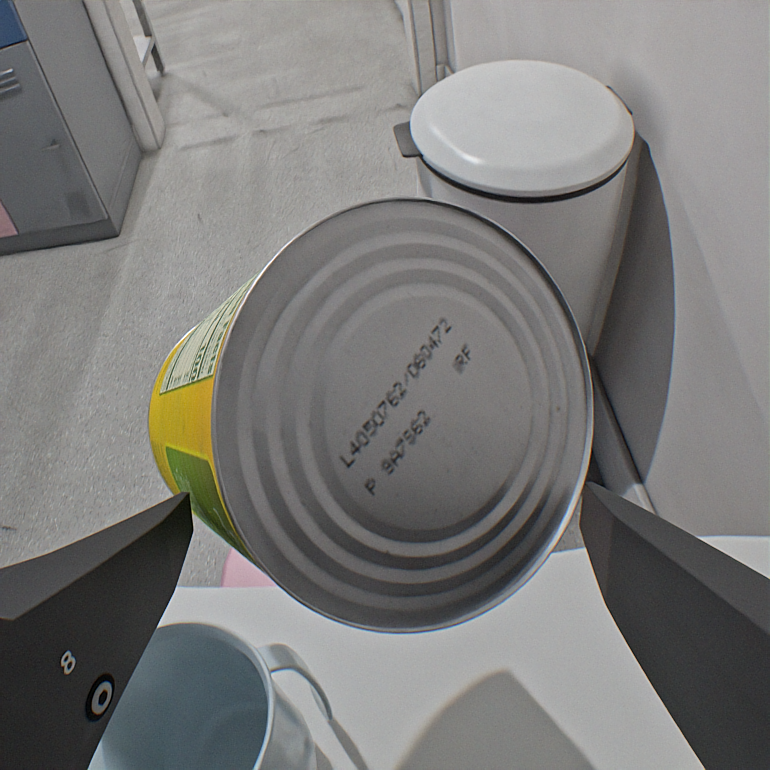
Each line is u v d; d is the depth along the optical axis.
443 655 0.208
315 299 0.096
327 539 0.082
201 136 2.122
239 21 2.904
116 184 1.848
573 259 0.627
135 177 2.028
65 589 0.075
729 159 0.467
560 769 0.172
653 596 0.067
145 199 1.913
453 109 0.690
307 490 0.084
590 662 0.189
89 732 0.074
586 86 0.647
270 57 2.476
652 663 0.068
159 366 1.358
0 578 0.076
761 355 0.452
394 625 0.078
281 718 0.156
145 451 1.182
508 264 0.104
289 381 0.090
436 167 0.660
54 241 1.841
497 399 0.094
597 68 0.742
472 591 0.081
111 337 1.475
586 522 0.088
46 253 1.837
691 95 0.513
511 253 0.105
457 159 0.637
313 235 0.100
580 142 0.578
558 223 0.595
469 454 0.089
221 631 0.179
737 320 0.480
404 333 0.095
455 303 0.099
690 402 0.574
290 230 1.599
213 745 0.203
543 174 0.573
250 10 2.986
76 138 1.616
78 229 1.800
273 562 0.080
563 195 0.570
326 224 0.101
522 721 0.183
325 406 0.089
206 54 2.688
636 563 0.070
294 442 0.087
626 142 0.574
